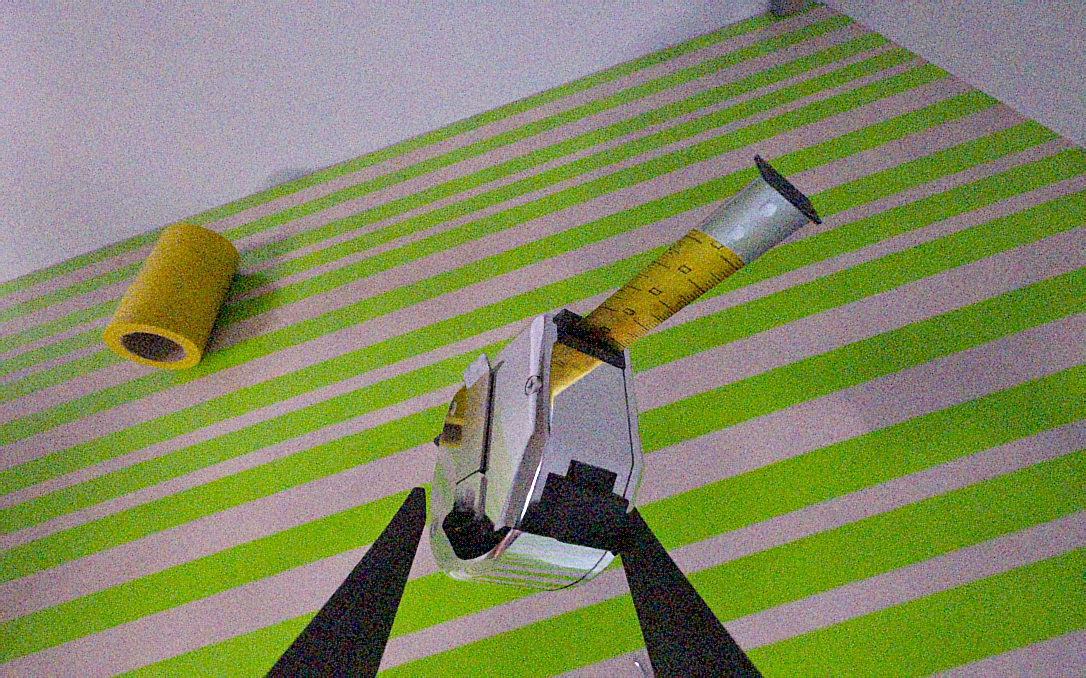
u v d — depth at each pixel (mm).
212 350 494
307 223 591
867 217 406
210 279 495
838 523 282
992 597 248
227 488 392
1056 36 391
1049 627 237
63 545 395
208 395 458
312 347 464
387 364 431
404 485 358
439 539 134
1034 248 356
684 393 351
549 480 111
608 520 112
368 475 370
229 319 517
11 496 440
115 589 362
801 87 529
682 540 295
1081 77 383
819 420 318
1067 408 290
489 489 119
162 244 489
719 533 293
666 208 466
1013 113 437
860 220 406
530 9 570
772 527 288
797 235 412
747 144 494
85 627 350
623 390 136
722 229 104
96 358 530
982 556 258
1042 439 284
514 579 120
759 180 92
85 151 574
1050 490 269
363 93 598
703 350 368
